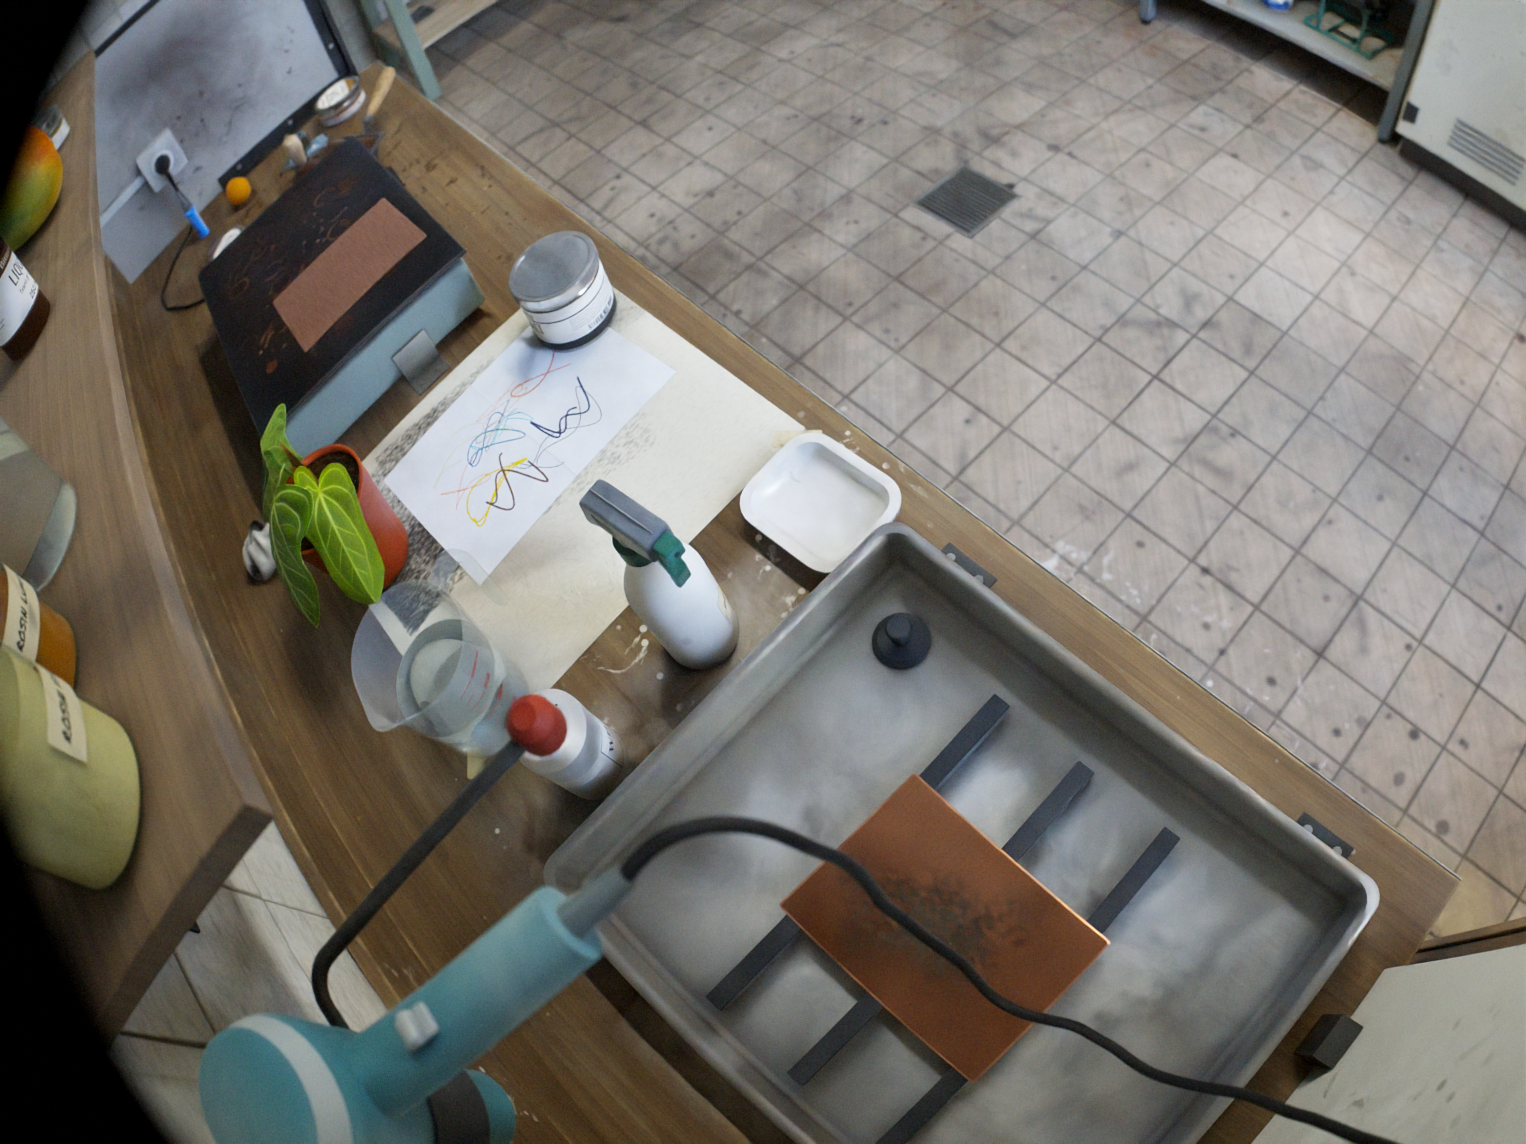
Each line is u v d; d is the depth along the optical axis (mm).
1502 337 2117
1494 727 1644
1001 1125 599
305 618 800
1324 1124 331
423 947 650
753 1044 628
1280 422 1986
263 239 952
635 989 598
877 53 2660
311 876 589
